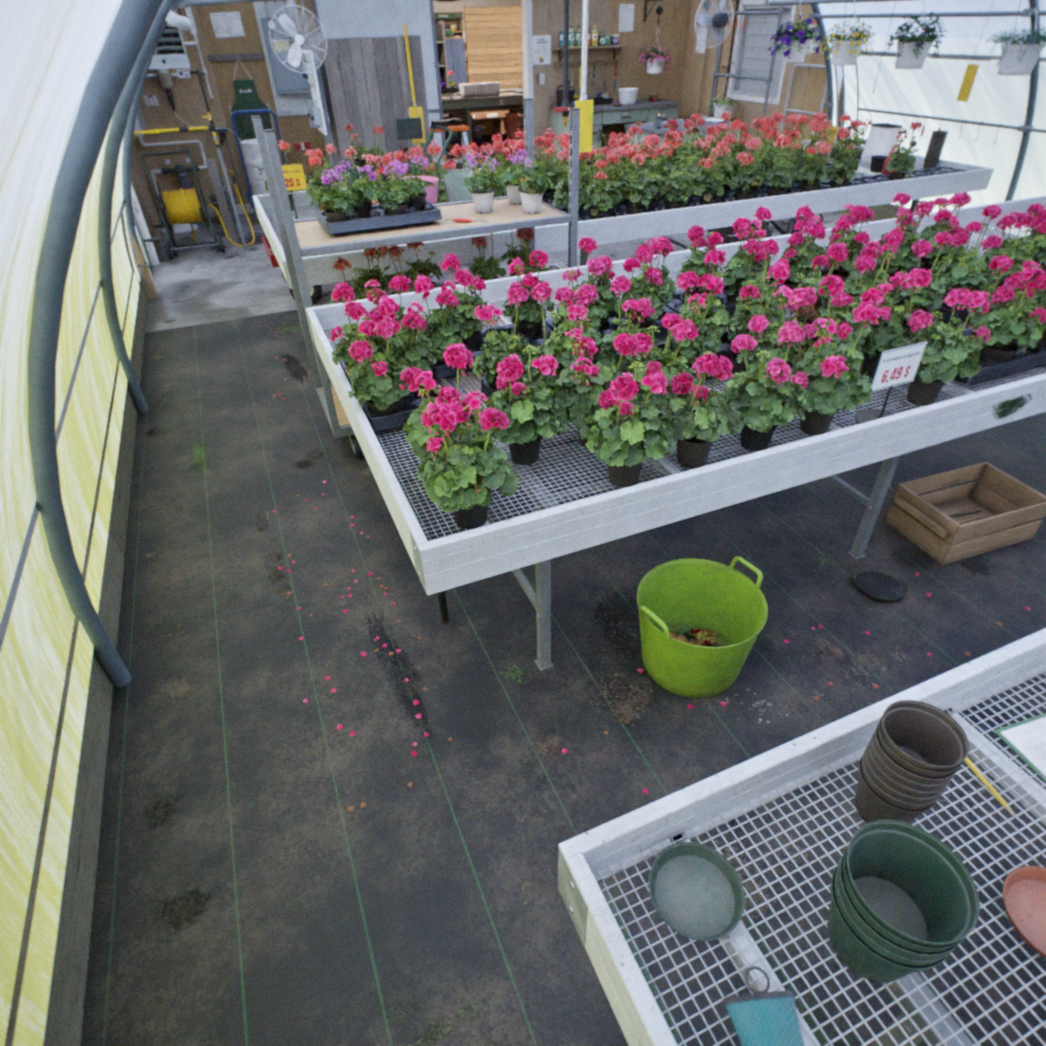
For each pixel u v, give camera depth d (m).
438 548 1.546
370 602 2.631
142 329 4.931
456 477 1.565
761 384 2.001
